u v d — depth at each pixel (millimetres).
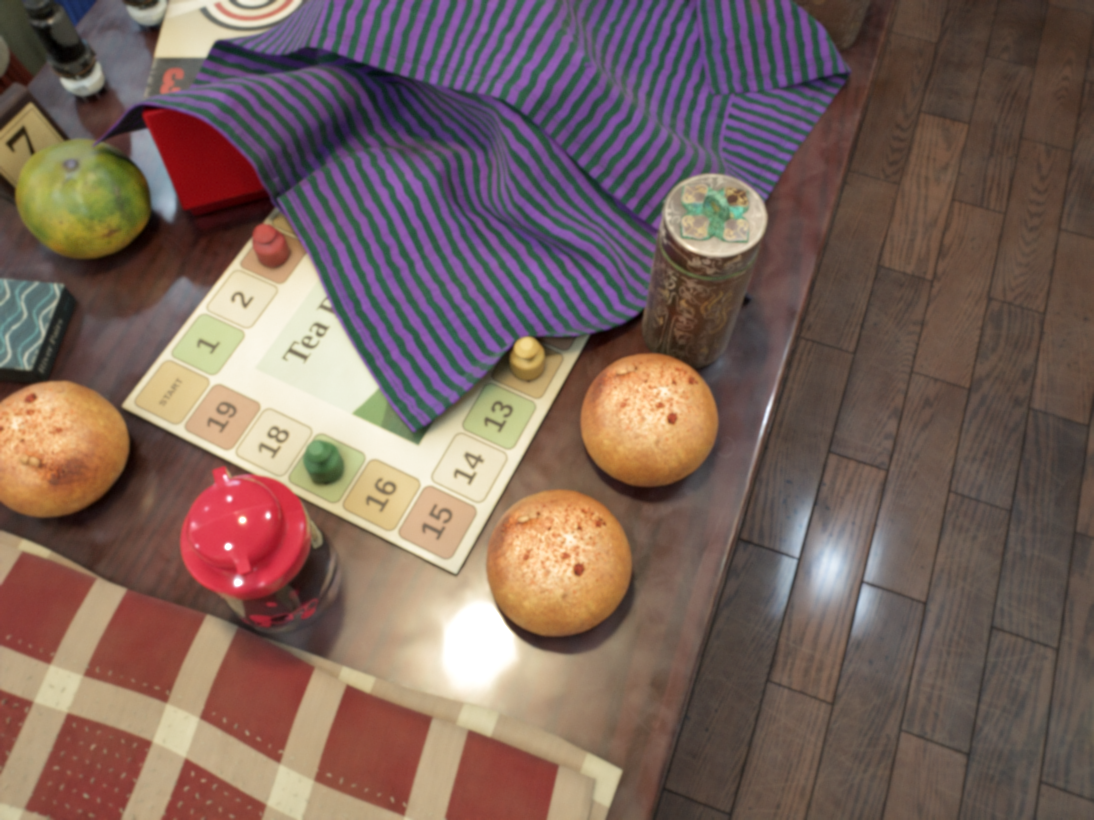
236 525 424
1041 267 1287
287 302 611
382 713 491
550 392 580
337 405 578
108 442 534
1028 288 1272
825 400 1202
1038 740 1019
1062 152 1374
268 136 593
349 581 533
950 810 990
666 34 693
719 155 655
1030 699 1038
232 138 575
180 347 597
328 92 621
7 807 475
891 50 1467
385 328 600
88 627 513
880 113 1411
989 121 1401
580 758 485
